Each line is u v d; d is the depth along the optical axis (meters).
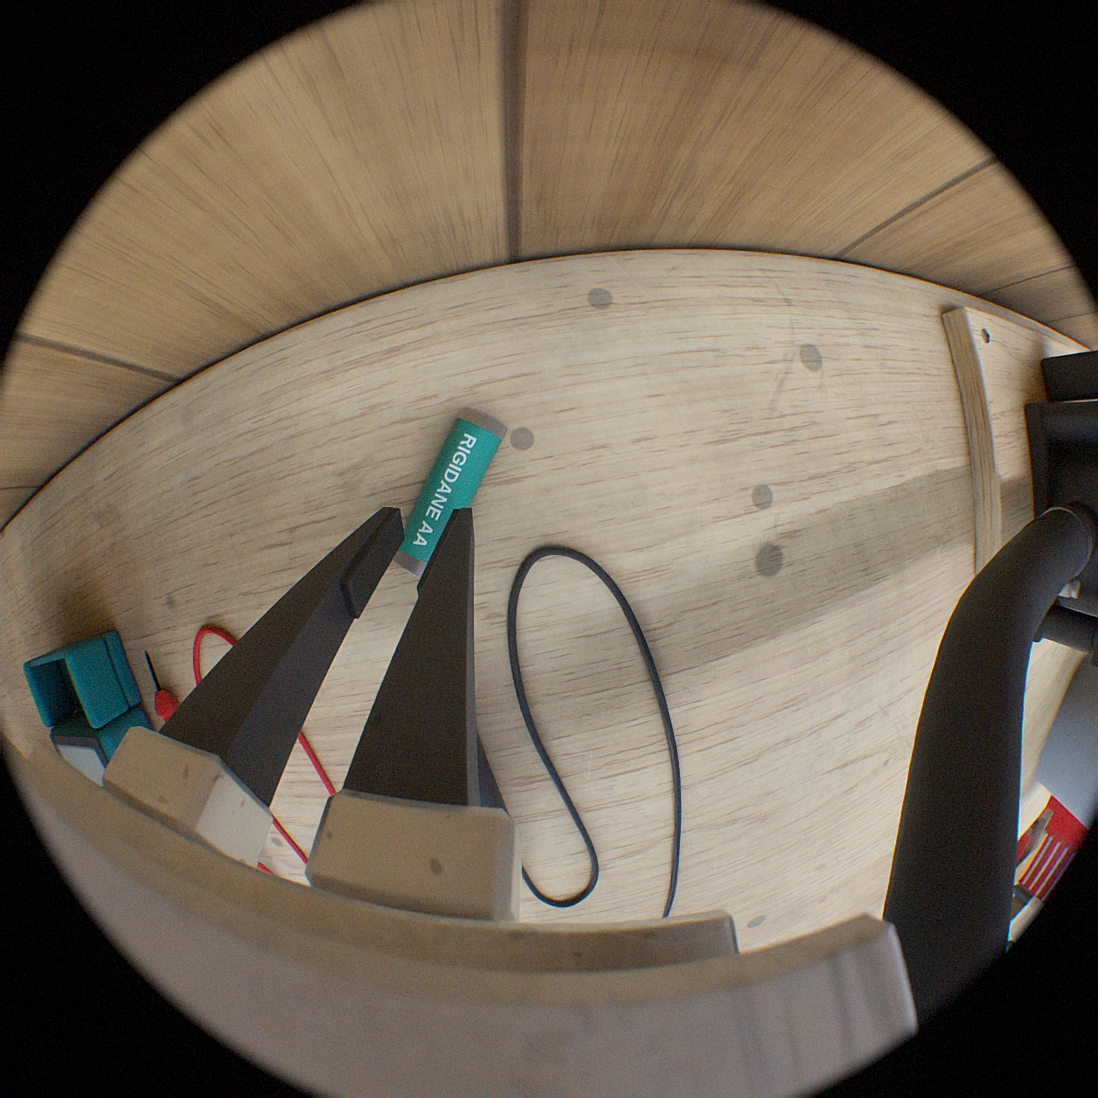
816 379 0.129
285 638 0.056
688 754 0.146
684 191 0.088
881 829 0.173
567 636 0.134
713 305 0.122
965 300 0.130
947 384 0.135
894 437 0.136
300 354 0.112
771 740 0.149
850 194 0.078
